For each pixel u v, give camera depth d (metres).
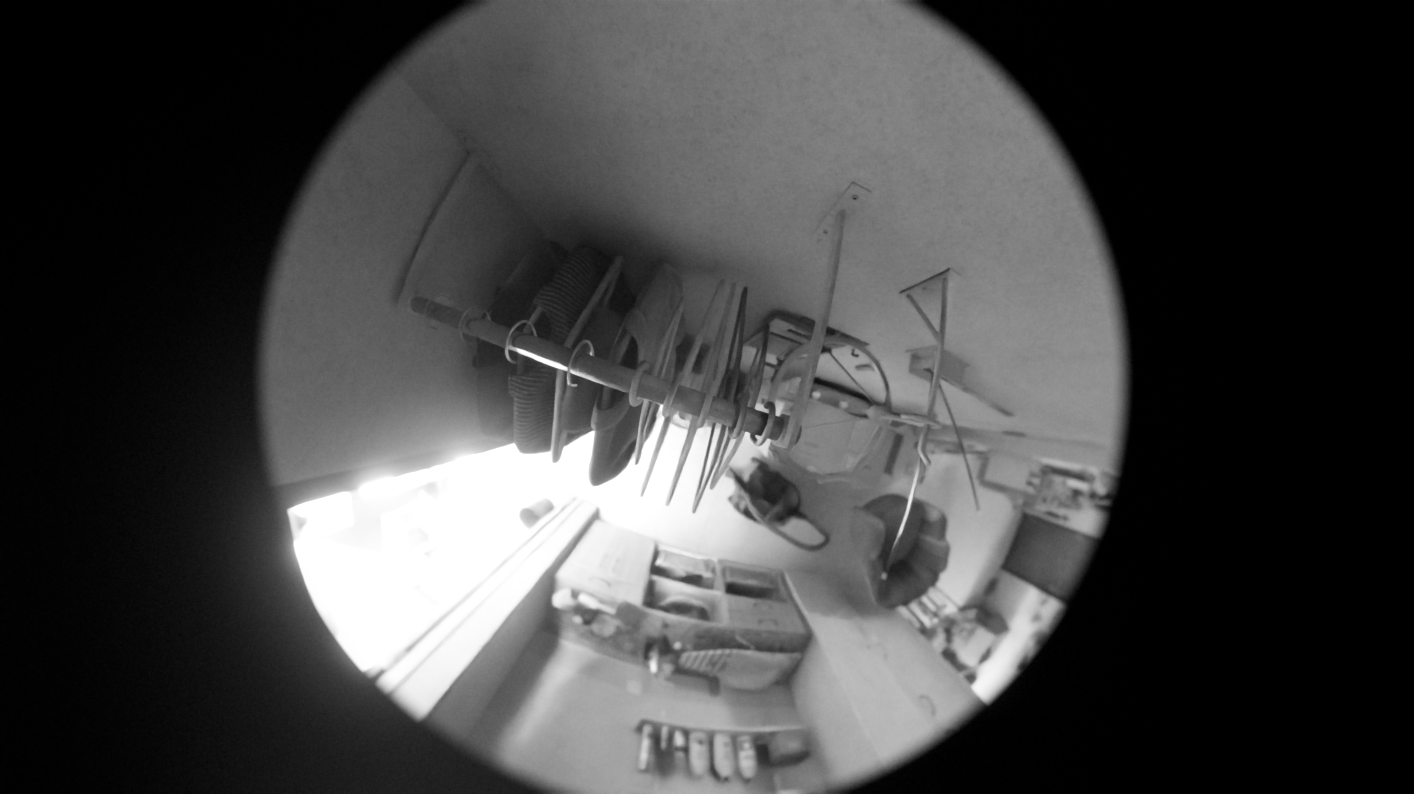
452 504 2.065
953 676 0.623
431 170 0.209
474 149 0.240
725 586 1.835
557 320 0.429
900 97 0.095
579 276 0.460
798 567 2.045
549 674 0.823
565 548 1.398
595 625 1.127
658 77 0.143
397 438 0.286
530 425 0.452
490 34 0.083
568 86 0.155
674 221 0.379
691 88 0.150
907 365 0.597
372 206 0.153
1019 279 0.166
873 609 1.446
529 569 1.062
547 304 0.395
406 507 1.681
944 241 0.198
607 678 0.932
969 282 0.226
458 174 0.238
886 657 0.908
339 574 0.813
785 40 0.090
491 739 0.349
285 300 0.084
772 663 0.969
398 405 0.283
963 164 0.112
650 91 0.159
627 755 0.504
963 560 2.016
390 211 0.181
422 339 0.309
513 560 1.066
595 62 0.129
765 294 0.545
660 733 0.645
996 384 0.419
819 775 0.402
